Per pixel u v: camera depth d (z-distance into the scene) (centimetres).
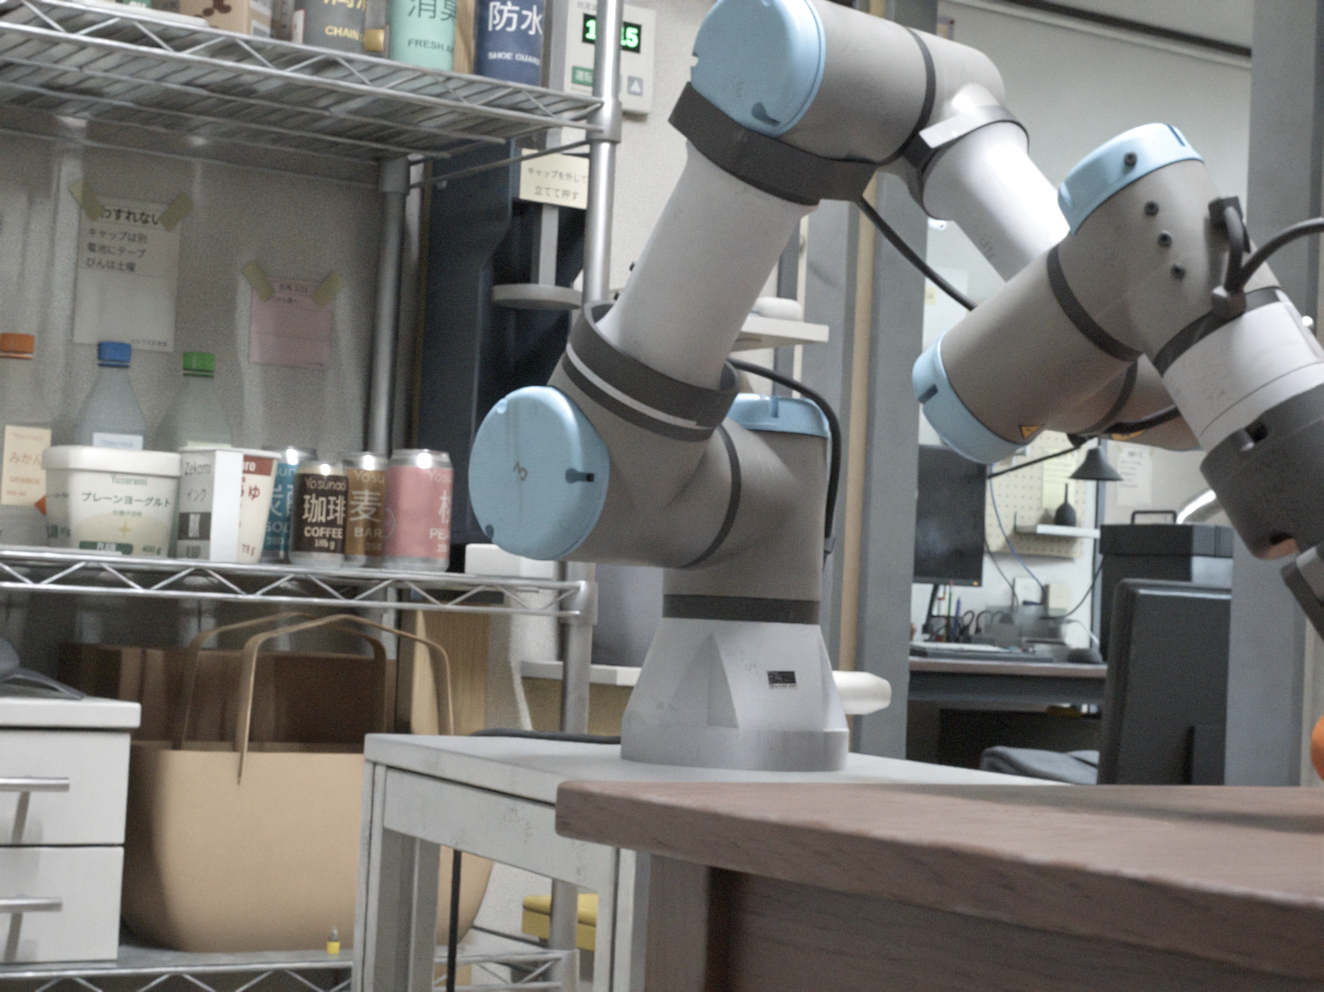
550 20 257.2
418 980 152.5
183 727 225.4
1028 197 125.8
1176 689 486.6
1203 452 971.7
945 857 85.7
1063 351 110.1
